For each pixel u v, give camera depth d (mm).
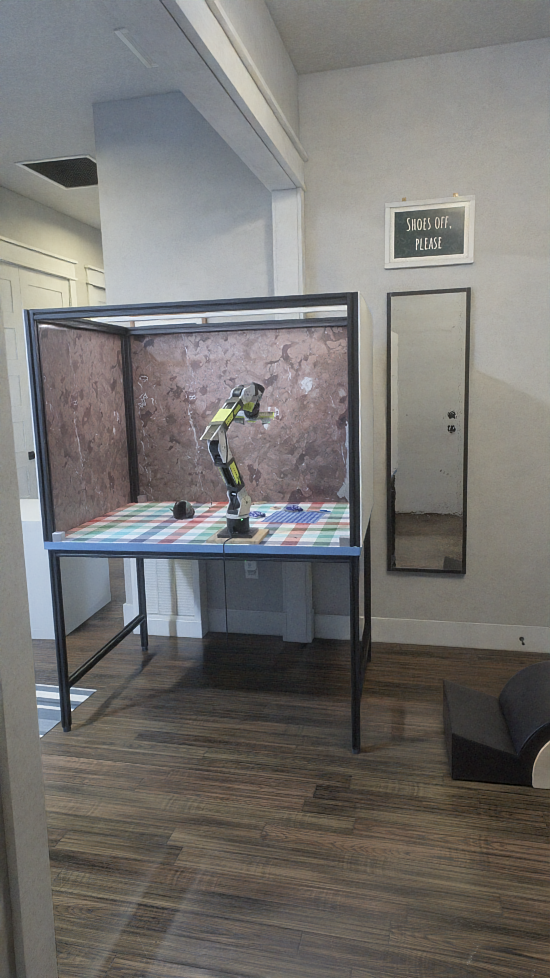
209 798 2441
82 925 1894
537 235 3342
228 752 2739
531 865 2072
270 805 2390
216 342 3502
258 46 2736
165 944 1820
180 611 4000
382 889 1988
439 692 3206
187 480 3652
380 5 2882
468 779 2495
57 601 2851
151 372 3595
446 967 1727
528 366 3444
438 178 3408
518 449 3518
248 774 2582
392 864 2088
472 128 3338
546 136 3269
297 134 3493
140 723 2997
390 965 1737
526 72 3248
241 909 1929
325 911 1913
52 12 2867
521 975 1702
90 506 3223
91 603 4437
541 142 3277
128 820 2335
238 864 2106
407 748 2731
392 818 2302
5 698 1129
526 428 3493
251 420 2832
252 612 3999
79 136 4246
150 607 4043
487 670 3432
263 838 2221
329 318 3334
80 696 3270
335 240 3571
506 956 1756
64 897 1998
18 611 1160
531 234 3348
